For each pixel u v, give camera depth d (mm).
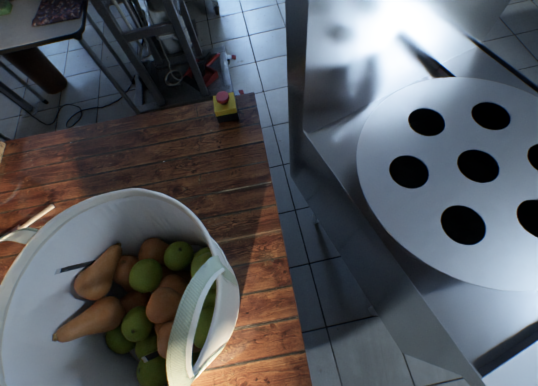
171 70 1873
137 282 563
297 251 1420
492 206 607
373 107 900
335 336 1249
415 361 1184
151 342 578
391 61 768
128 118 927
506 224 588
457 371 640
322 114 824
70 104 1930
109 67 2124
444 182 639
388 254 690
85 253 556
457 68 897
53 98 2041
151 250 622
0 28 1208
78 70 2143
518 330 617
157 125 903
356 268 1008
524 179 625
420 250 583
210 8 2309
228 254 708
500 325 624
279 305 648
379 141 699
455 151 669
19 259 443
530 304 635
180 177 815
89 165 863
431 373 1162
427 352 756
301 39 584
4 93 1831
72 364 492
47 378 437
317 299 1319
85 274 535
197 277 352
